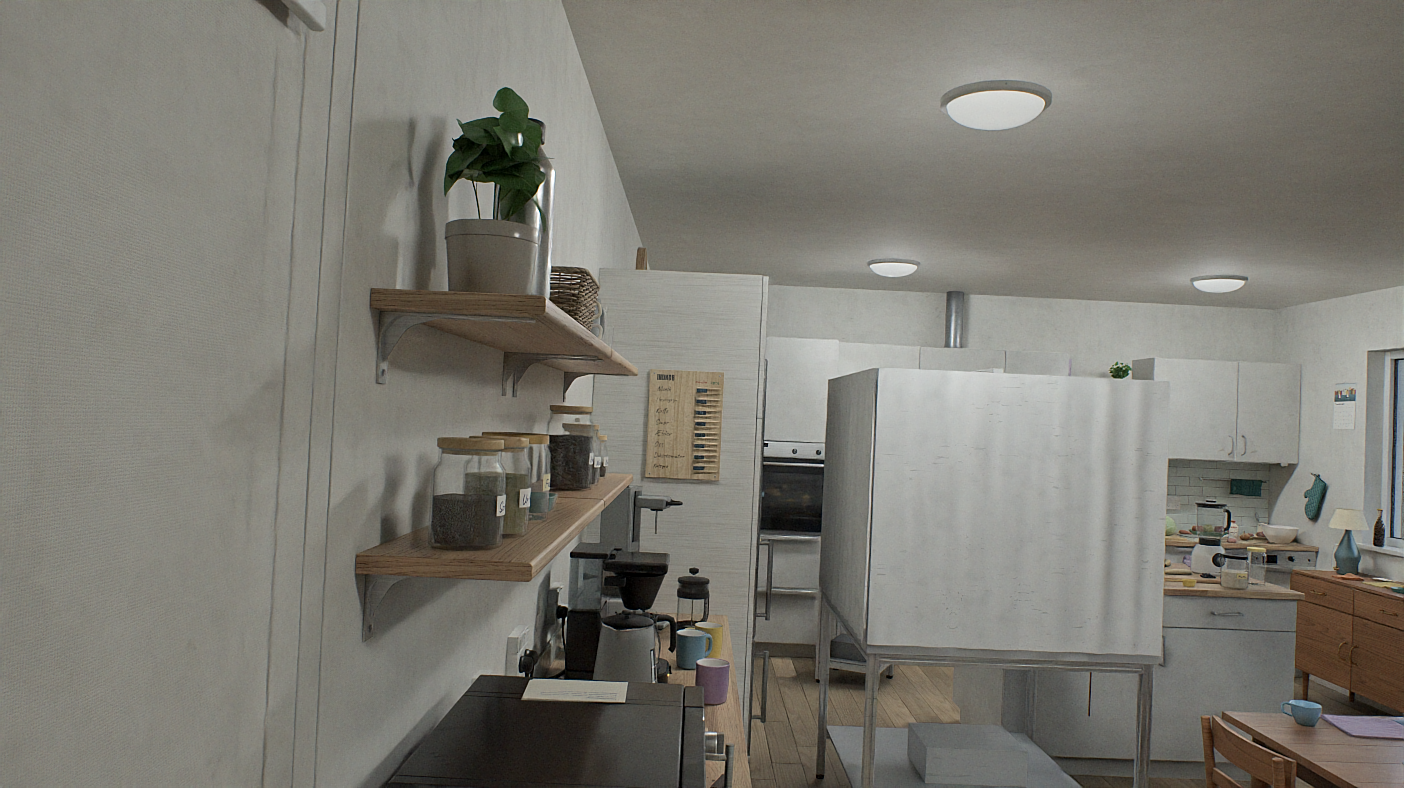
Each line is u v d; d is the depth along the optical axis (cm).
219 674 77.3
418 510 132.0
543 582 247.0
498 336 145.2
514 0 178.4
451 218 142.1
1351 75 252.4
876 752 399.3
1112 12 223.0
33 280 53.5
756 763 444.6
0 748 52.3
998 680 449.5
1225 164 341.6
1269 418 670.3
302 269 90.1
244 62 76.8
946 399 324.7
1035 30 235.6
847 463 371.4
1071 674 441.4
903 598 322.8
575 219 275.5
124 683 64.1
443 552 112.2
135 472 64.4
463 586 160.2
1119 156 338.9
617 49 261.6
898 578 322.8
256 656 84.0
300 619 85.9
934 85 277.7
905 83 277.3
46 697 56.1
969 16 229.6
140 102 62.9
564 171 250.3
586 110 288.0
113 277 61.0
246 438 80.4
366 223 106.6
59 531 56.8
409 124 120.1
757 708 529.8
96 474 60.2
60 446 56.6
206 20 70.6
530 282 122.1
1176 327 707.5
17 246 52.1
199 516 73.2
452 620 153.7
